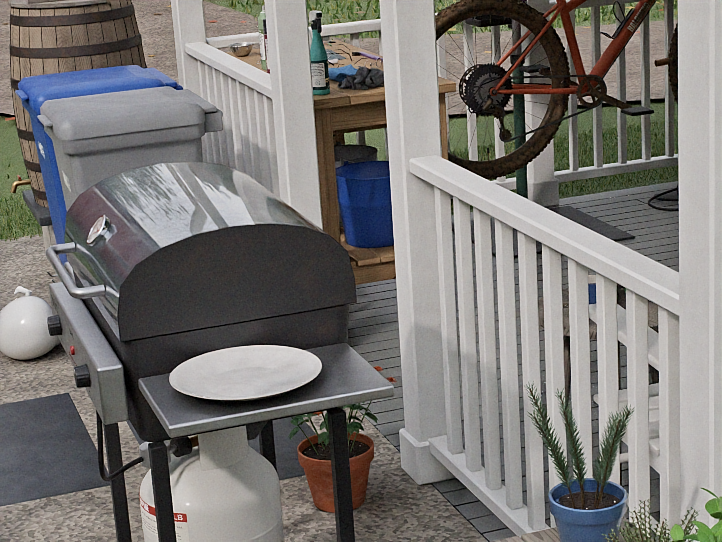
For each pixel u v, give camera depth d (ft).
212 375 9.134
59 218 18.592
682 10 8.390
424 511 13.311
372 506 13.472
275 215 9.529
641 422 9.974
